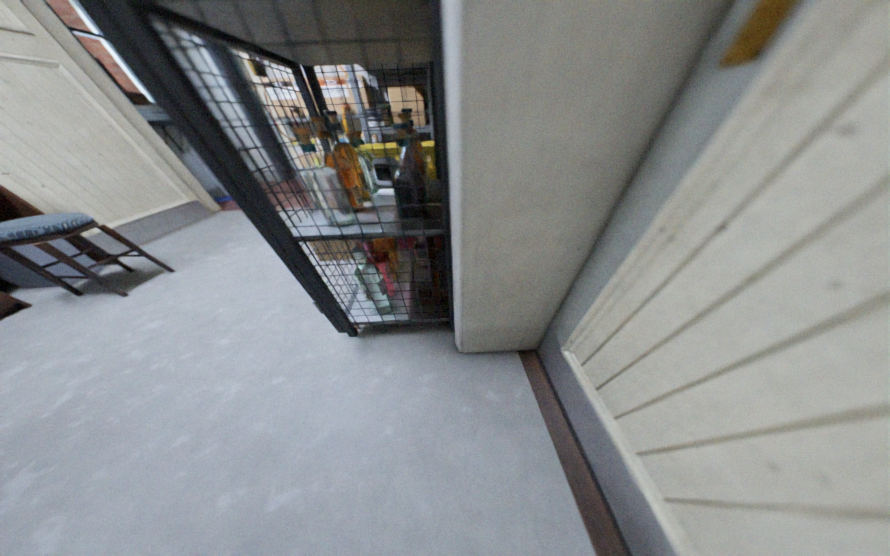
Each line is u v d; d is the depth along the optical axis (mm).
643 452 427
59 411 769
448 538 507
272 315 1117
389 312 975
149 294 1296
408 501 558
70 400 799
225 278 1404
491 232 475
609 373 497
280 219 569
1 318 1171
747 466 274
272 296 1241
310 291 753
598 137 351
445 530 517
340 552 496
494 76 294
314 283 725
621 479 487
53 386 846
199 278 1414
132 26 320
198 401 780
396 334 991
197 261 1594
